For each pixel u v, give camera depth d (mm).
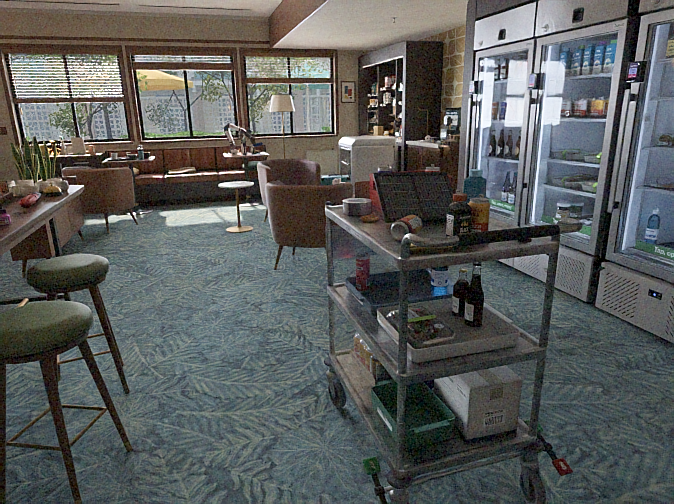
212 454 1855
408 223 1402
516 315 3050
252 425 2024
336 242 1981
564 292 3414
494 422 1545
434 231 1535
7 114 6593
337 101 7905
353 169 5937
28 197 2194
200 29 7023
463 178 4391
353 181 5980
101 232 5450
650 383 2272
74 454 1868
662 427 1958
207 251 4611
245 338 2810
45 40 6494
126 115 7127
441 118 6447
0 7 6214
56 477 1750
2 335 1443
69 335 1516
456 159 5646
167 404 2182
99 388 1748
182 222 5877
